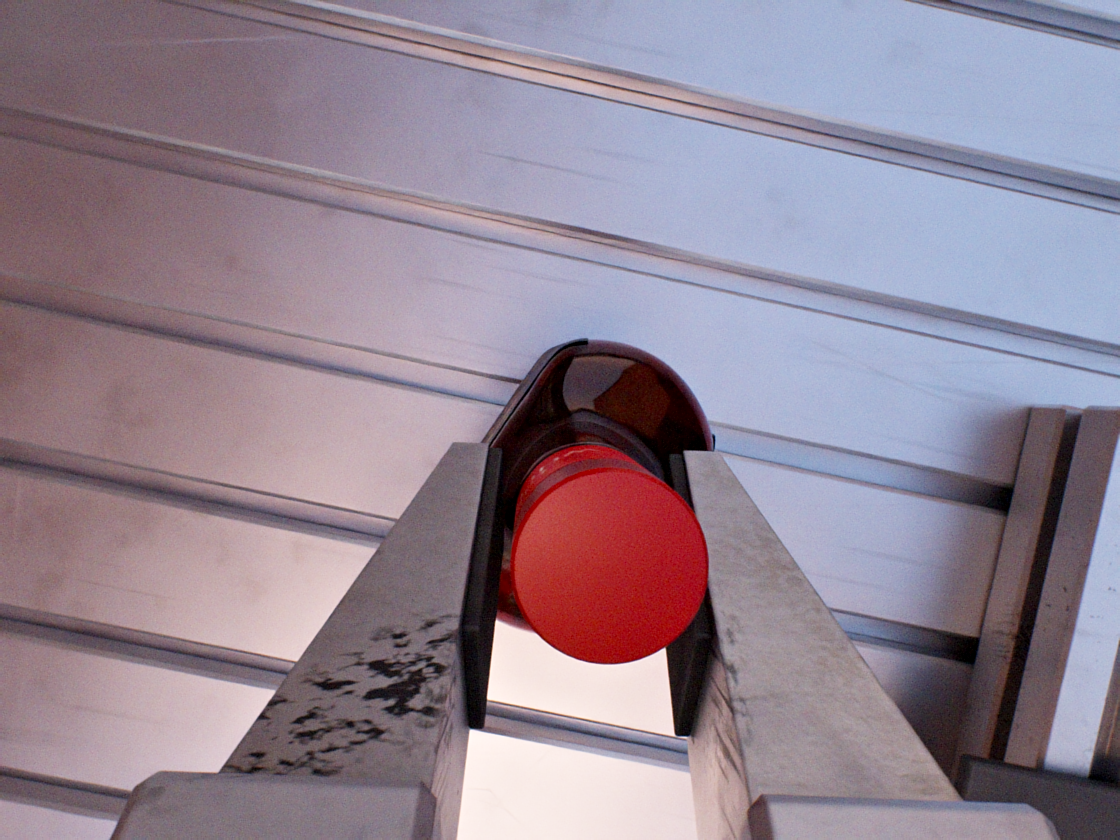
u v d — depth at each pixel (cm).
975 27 25.5
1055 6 25.6
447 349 25.3
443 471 10.7
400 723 7.4
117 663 25.3
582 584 7.8
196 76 24.9
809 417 25.7
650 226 25.4
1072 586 22.2
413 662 8.0
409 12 25.0
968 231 25.6
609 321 25.4
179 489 26.4
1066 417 24.2
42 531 25.2
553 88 25.2
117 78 24.8
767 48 25.3
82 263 25.0
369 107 25.1
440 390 26.6
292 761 7.1
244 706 25.5
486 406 25.4
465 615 8.8
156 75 24.9
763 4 25.3
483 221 26.4
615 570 7.8
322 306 25.2
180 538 25.3
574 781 25.8
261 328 25.3
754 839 6.4
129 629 25.4
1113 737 22.7
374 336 25.3
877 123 25.5
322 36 25.0
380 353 25.4
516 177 25.2
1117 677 22.7
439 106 25.1
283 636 25.5
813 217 25.5
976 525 25.9
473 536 9.6
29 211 24.9
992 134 25.6
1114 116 25.7
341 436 25.3
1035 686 22.8
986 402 25.8
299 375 25.2
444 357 25.3
